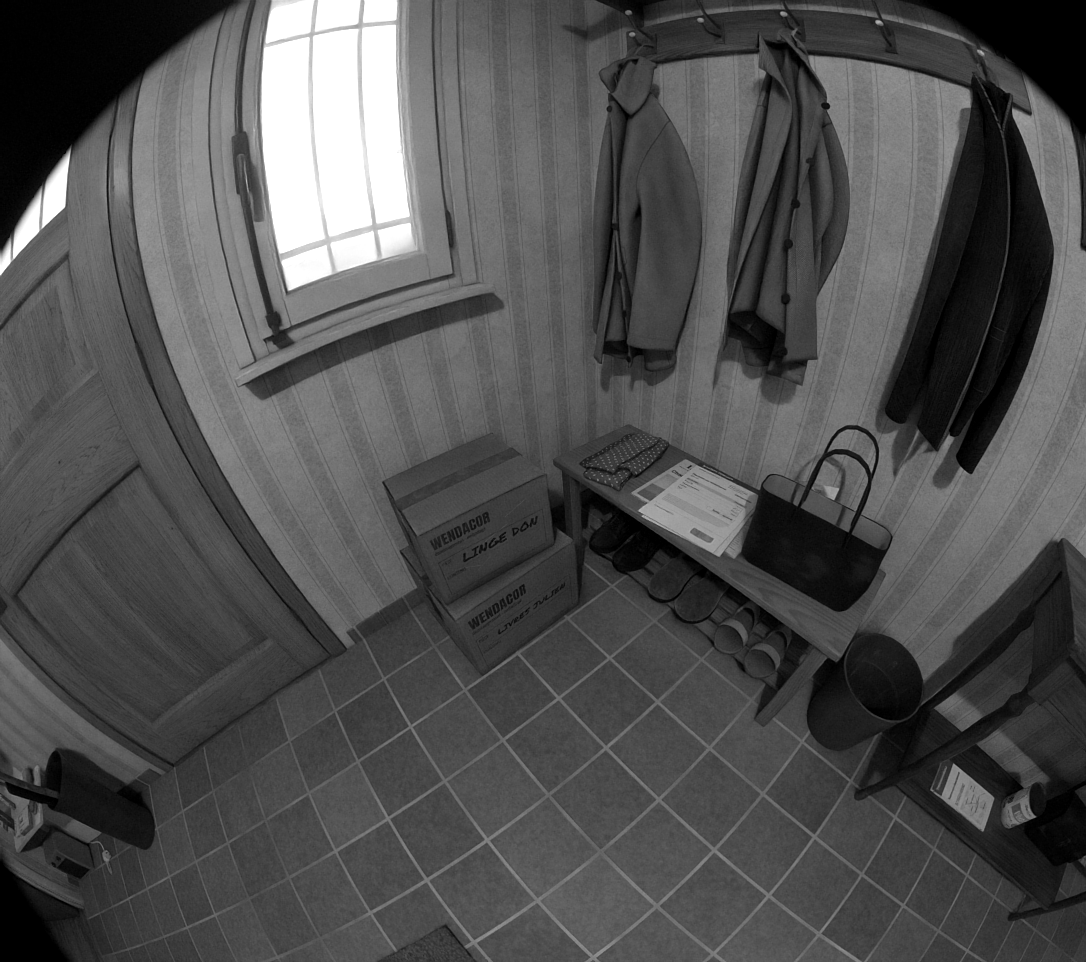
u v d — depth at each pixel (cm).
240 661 93.8
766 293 58.7
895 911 55.7
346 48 22.1
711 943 62.0
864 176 39.3
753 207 49.6
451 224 72.0
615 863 79.0
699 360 98.6
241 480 72.6
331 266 61.6
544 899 72.8
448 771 95.7
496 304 94.0
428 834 83.2
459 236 74.8
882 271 50.3
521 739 102.6
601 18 36.6
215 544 74.0
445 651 122.4
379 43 25.3
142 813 60.7
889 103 22.3
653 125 53.4
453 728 104.6
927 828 69.9
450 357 95.1
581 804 90.0
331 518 96.4
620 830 84.9
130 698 64.4
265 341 60.8
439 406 101.6
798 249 50.4
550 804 90.1
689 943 62.8
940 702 73.9
